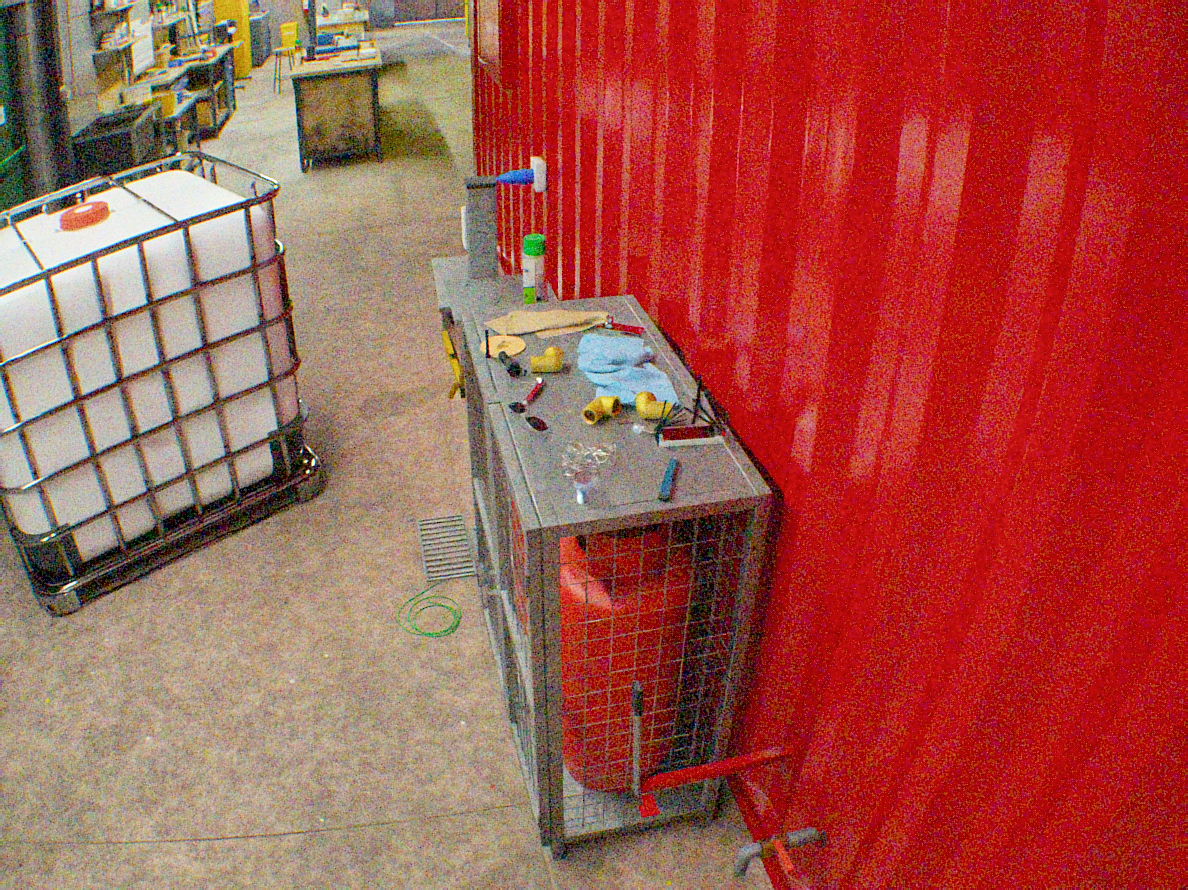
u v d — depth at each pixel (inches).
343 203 250.92
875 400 52.35
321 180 273.53
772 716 71.99
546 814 76.62
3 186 184.16
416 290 195.28
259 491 123.55
